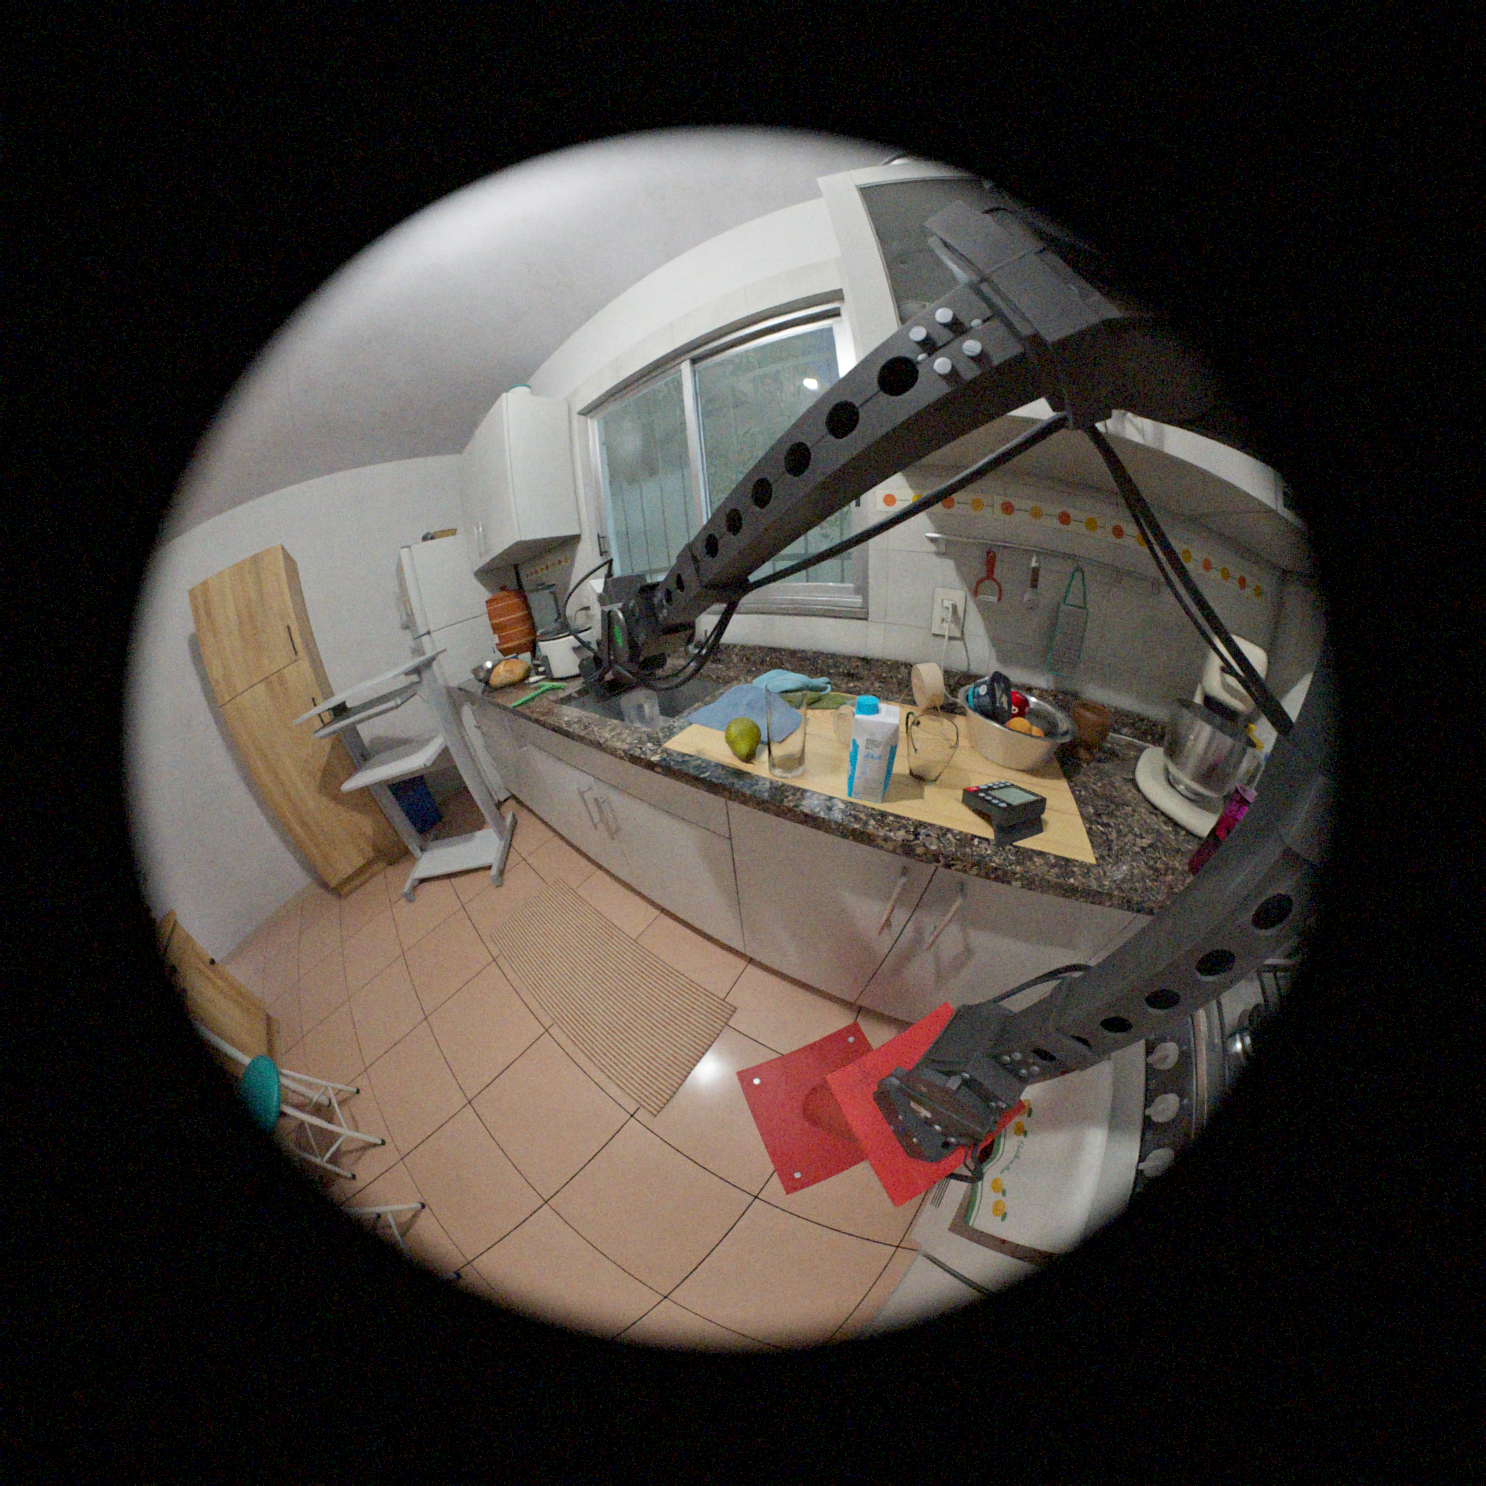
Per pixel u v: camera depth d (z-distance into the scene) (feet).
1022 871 0.985
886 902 1.631
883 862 1.519
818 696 2.530
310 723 2.840
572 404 3.005
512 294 1.122
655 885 3.410
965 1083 0.340
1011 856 1.063
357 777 3.136
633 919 4.005
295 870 3.008
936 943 1.555
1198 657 0.962
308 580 2.743
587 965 3.343
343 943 2.681
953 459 1.569
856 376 0.221
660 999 3.001
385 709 2.874
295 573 2.305
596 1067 2.232
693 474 3.033
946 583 2.206
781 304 1.409
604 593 1.188
